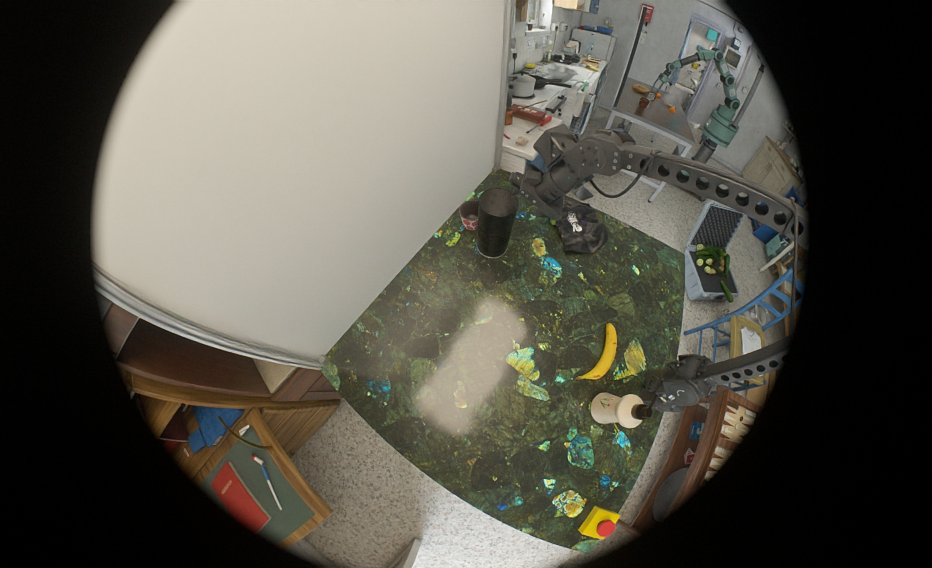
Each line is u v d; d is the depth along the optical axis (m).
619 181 1.978
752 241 1.339
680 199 1.779
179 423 0.348
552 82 1.215
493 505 0.287
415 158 0.485
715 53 0.865
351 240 0.434
